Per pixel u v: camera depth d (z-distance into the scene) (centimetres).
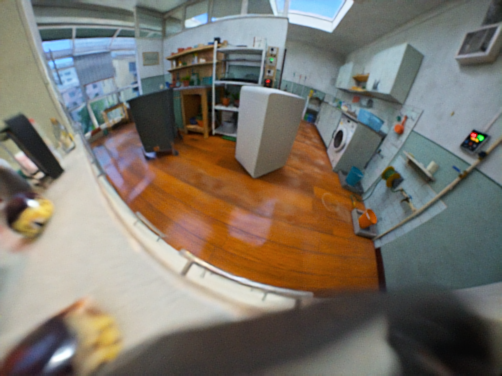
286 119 96.2
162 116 108.4
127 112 253.5
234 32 100.6
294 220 96.8
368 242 69.7
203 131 181.9
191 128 186.6
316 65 228.7
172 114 137.4
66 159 9.0
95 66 97.6
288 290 10.0
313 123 340.6
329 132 193.7
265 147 106.2
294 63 255.3
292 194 118.8
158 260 5.7
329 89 260.4
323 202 112.3
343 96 211.0
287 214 101.3
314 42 169.1
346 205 109.0
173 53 128.1
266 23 79.4
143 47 99.9
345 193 123.6
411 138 40.7
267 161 122.4
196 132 202.8
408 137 44.6
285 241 82.7
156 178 117.8
